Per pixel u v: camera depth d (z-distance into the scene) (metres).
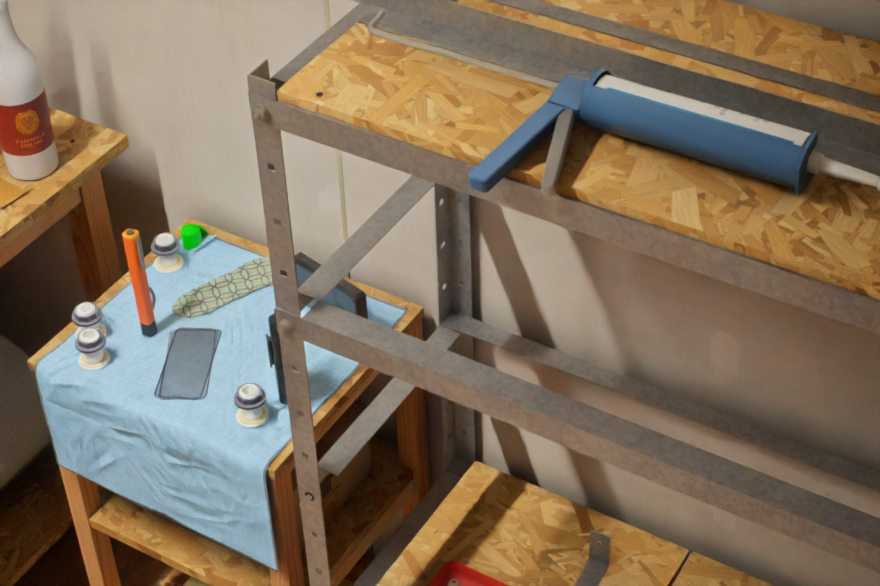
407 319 2.371
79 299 2.901
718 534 2.360
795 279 1.477
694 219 1.519
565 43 1.705
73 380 2.295
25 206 2.338
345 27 1.818
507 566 2.372
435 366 1.836
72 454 2.402
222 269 2.467
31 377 2.816
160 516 2.528
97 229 2.542
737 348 2.126
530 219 2.189
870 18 1.743
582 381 2.323
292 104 1.701
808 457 2.122
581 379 2.321
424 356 1.849
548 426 1.781
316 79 1.714
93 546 2.570
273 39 2.248
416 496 2.623
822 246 1.484
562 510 2.448
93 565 2.609
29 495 2.891
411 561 2.384
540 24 1.781
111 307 2.410
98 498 2.534
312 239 2.457
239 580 2.429
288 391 2.010
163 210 2.614
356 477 2.537
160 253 2.438
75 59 2.506
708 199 1.541
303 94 1.694
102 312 2.402
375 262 2.411
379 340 1.871
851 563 2.249
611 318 2.217
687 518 2.376
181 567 2.461
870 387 2.045
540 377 2.366
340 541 2.479
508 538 2.411
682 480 1.717
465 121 1.649
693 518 2.369
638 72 1.677
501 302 2.316
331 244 2.440
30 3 2.485
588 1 1.814
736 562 2.375
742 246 1.491
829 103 1.652
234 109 2.378
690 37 1.752
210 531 2.318
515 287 2.282
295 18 2.202
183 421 2.222
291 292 1.889
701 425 2.246
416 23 1.787
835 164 1.511
